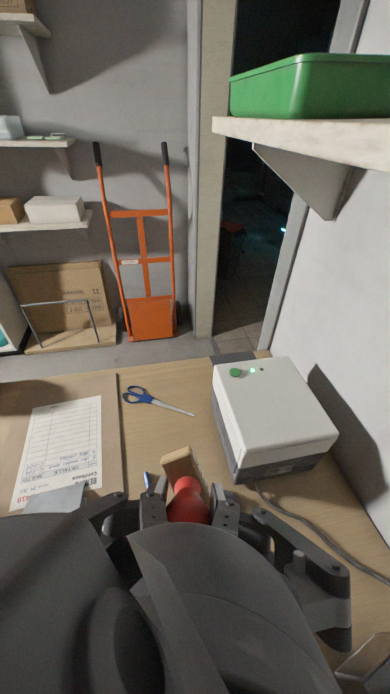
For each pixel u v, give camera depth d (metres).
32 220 1.359
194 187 1.430
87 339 1.929
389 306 0.356
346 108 0.217
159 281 1.999
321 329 0.505
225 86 1.103
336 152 0.158
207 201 1.382
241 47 3.856
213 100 1.124
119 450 0.514
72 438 0.531
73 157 1.416
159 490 0.171
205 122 1.166
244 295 2.491
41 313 1.893
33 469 0.484
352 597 0.365
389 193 0.338
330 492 0.464
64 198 1.416
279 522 0.141
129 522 0.149
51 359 1.827
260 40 3.849
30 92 1.238
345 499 0.455
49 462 0.494
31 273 1.730
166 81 1.295
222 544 0.071
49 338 1.934
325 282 0.477
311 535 0.416
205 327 1.956
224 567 0.062
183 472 0.214
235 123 0.300
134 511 0.150
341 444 0.487
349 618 0.101
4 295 1.721
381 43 0.330
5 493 0.454
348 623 0.100
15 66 1.182
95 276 1.819
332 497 0.458
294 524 0.427
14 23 0.950
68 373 1.731
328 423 0.410
